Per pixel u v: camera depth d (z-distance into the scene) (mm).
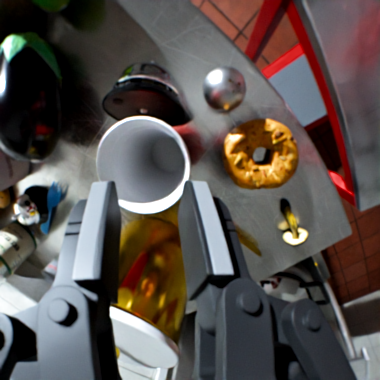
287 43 312
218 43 84
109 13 74
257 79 100
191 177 205
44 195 274
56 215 307
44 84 101
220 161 179
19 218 264
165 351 175
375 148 111
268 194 190
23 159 143
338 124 122
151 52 100
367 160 125
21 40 69
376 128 97
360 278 995
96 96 142
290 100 365
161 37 88
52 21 77
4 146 121
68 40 92
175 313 196
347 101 94
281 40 311
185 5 65
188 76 114
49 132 136
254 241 250
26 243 328
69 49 99
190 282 54
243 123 129
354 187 161
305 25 65
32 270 471
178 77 116
